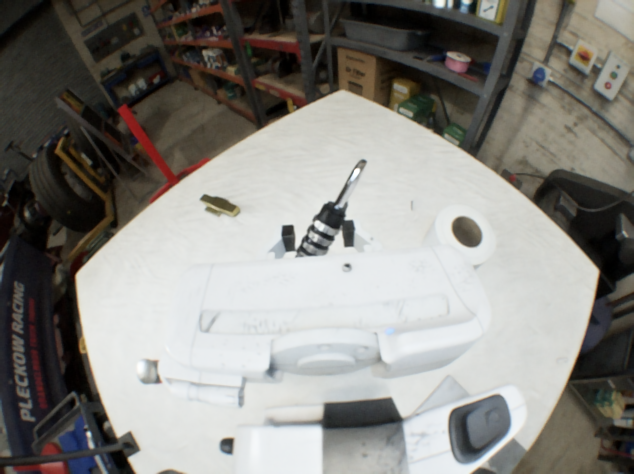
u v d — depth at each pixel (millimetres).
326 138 779
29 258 904
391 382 400
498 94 803
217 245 605
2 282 597
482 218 441
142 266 599
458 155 687
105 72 2848
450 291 118
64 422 341
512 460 238
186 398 98
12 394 342
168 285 559
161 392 416
